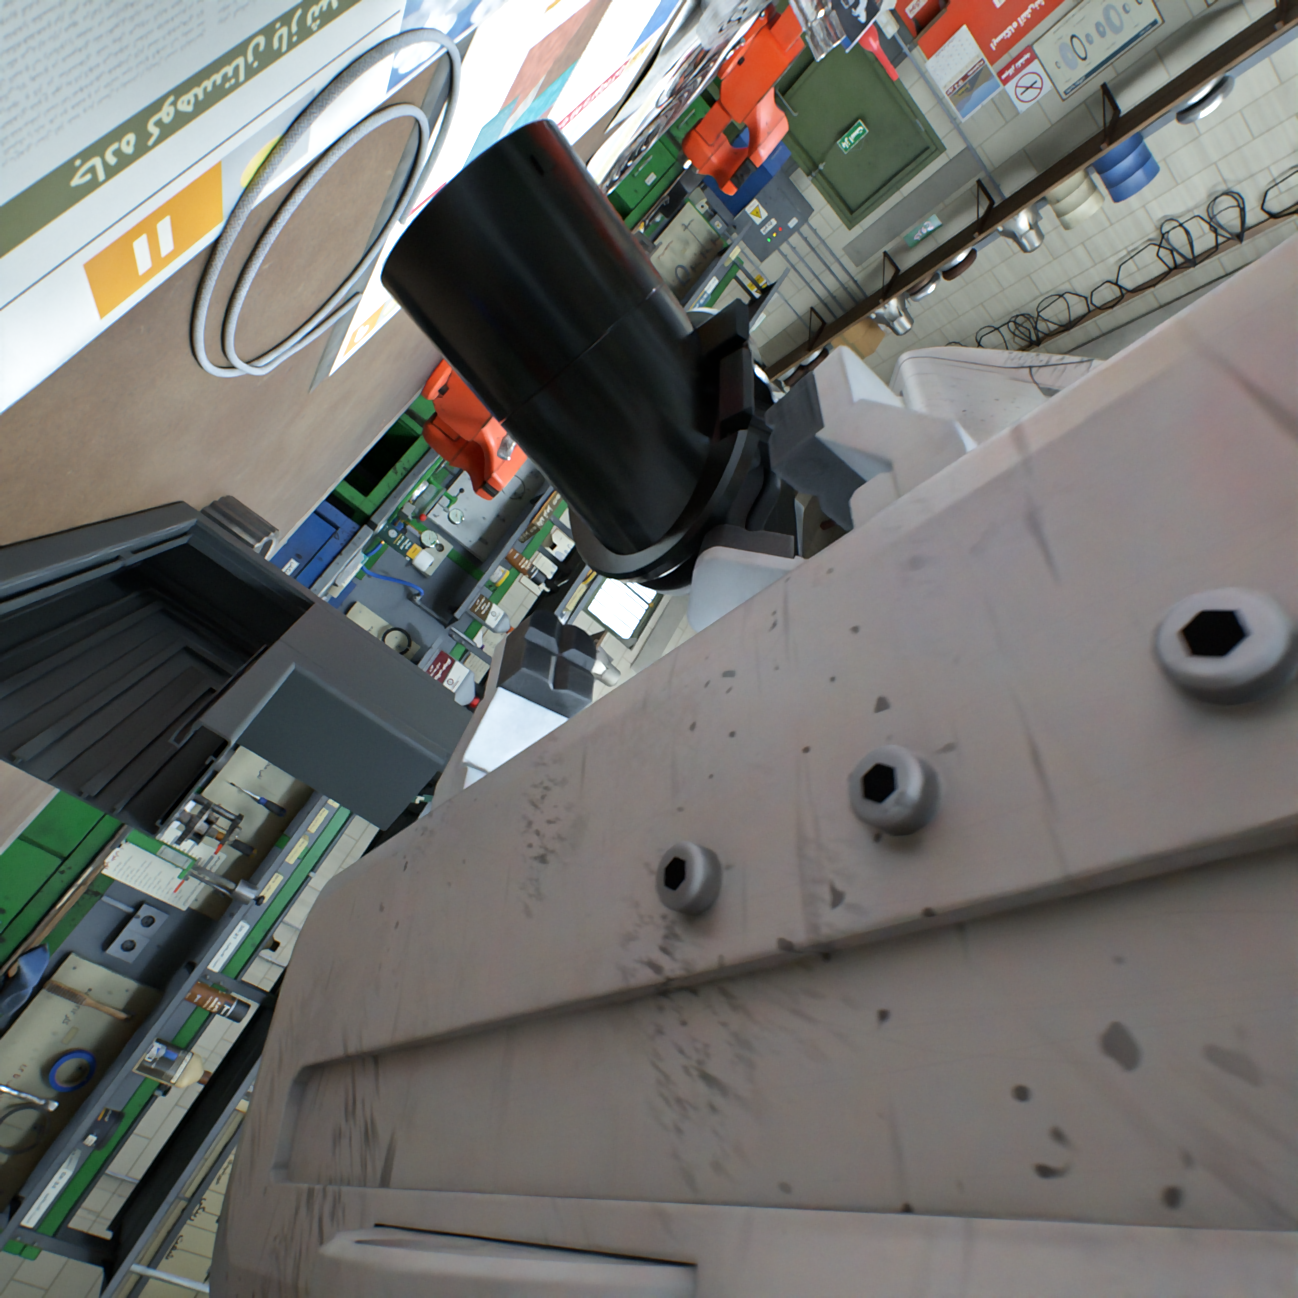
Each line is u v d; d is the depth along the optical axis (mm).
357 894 130
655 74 787
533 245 124
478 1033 85
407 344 689
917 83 4762
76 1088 2154
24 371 207
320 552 2218
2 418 214
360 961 116
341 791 387
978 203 5006
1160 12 3985
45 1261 3863
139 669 350
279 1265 92
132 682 339
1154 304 5179
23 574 264
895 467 78
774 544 137
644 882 69
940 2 4346
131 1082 2290
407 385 883
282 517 779
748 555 132
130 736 315
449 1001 88
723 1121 53
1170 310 5145
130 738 314
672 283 3912
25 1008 2180
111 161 177
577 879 78
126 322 235
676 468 142
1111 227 4918
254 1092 128
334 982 121
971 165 4994
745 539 137
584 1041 69
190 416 341
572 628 156
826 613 65
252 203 241
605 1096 64
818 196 5651
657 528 148
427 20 263
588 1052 68
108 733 307
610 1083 64
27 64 138
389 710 397
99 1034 2237
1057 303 5478
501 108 412
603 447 140
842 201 5623
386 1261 53
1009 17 4290
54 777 269
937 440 75
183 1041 2371
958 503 58
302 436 581
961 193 5171
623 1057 64
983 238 5310
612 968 67
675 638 6640
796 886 55
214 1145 4327
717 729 70
